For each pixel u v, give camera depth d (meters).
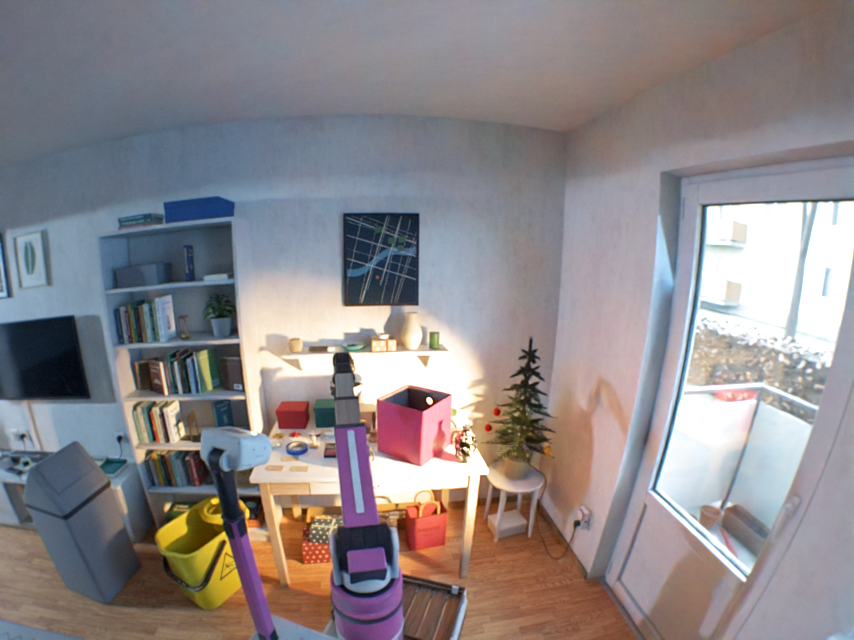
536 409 2.151
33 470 1.378
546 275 2.248
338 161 1.933
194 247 1.950
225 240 1.962
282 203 1.970
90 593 1.595
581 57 1.100
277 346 2.212
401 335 2.166
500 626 1.697
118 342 1.846
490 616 1.762
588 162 1.807
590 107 1.554
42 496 1.397
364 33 1.042
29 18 0.596
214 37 0.955
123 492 2.016
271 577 1.992
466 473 1.767
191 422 2.081
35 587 1.586
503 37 1.039
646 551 1.621
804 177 0.761
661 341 1.530
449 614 1.504
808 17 0.545
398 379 2.353
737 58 0.802
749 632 0.870
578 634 1.601
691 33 0.792
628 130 1.439
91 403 2.174
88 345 2.059
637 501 1.692
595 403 1.943
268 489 1.723
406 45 1.130
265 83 1.376
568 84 1.344
